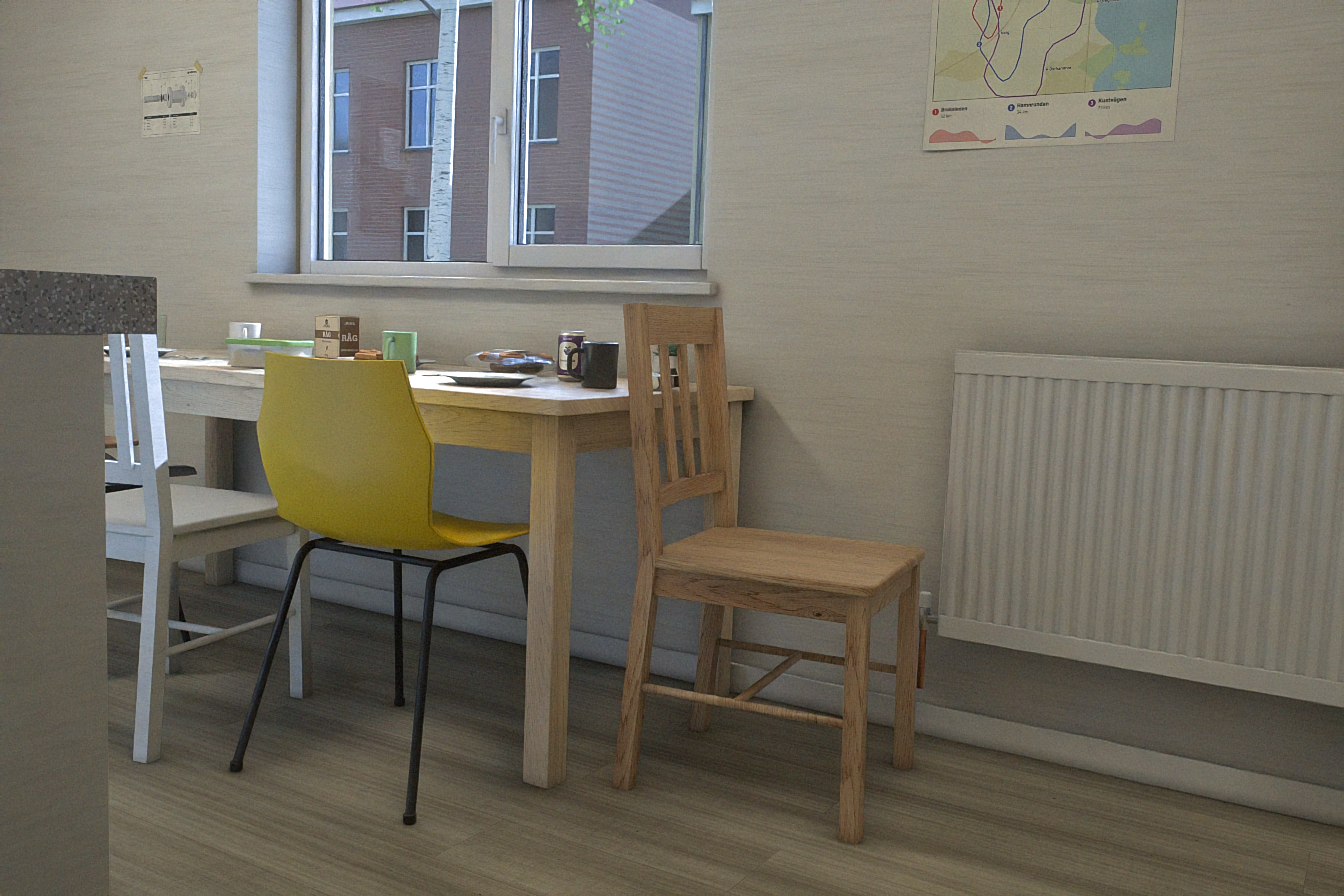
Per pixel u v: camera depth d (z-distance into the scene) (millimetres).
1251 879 1985
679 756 2440
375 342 3433
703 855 1995
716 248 2826
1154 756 2374
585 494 3079
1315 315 2183
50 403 774
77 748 812
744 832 2091
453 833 2042
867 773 2388
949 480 2469
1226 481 2188
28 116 4250
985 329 2503
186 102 3792
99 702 823
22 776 780
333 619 3395
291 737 2462
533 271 3322
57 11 4116
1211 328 2276
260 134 3640
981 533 2441
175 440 3943
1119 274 2356
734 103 2774
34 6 4184
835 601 2061
